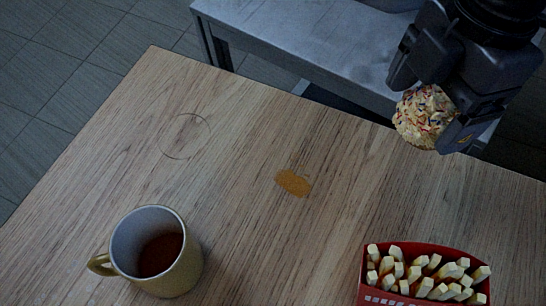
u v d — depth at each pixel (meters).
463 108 0.338
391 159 0.567
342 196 0.546
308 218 0.535
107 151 0.606
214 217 0.544
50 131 1.551
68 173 0.592
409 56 0.350
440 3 0.338
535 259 0.490
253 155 0.586
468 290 0.358
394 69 0.412
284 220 0.535
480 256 0.496
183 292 0.489
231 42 0.776
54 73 1.691
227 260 0.515
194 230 0.537
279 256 0.513
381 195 0.543
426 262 0.363
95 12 1.853
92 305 0.500
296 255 0.512
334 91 0.704
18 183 1.451
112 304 0.499
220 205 0.552
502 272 0.486
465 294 0.359
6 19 1.871
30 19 1.860
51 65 1.714
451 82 0.344
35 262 0.531
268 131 0.603
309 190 0.553
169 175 0.579
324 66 0.671
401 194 0.542
